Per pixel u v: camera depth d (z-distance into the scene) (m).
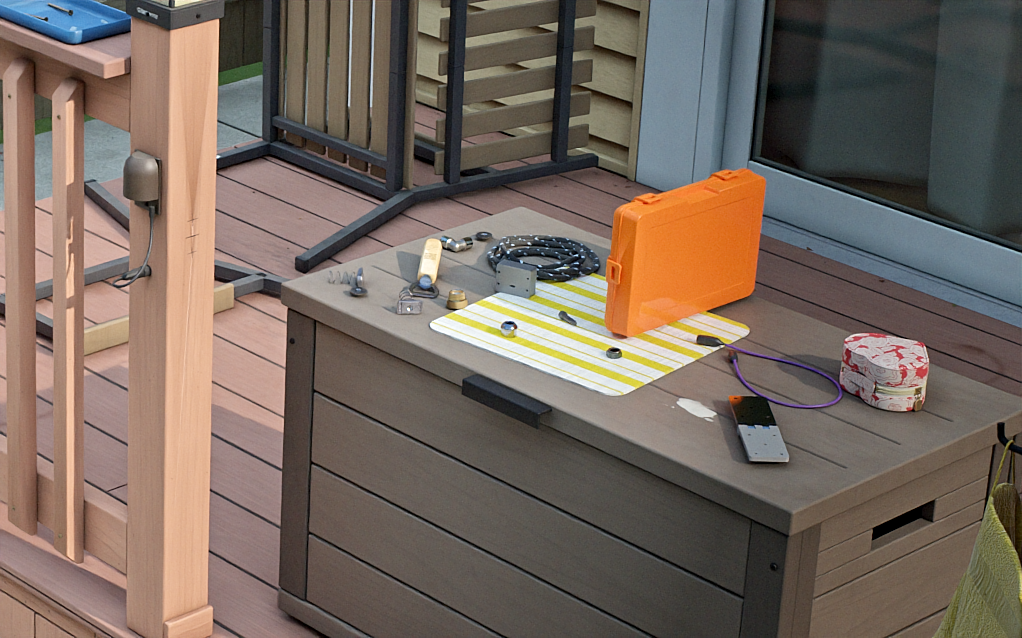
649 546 3.694
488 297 4.087
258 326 5.393
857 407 3.746
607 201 5.993
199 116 3.975
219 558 4.537
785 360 3.877
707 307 4.023
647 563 3.704
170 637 4.251
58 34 4.040
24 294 4.293
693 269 3.976
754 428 3.659
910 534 3.682
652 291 3.932
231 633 4.315
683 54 5.905
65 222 4.142
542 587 3.875
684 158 5.972
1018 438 3.762
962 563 3.786
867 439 3.657
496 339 3.949
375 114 5.975
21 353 4.326
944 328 5.368
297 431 4.213
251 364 5.231
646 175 6.069
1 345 5.317
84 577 4.480
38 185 7.258
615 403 3.761
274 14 6.128
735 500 3.540
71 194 4.129
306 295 4.111
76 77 4.093
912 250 5.607
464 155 6.007
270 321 5.415
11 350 4.337
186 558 4.237
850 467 3.583
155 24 3.909
